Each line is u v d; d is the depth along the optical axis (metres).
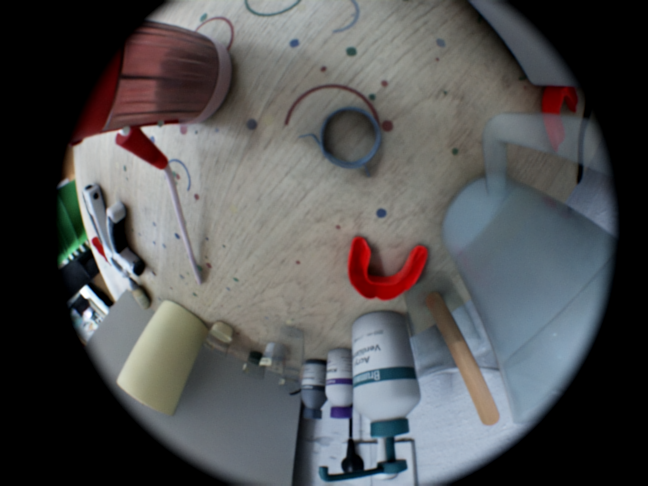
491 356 0.148
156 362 0.142
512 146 0.102
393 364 0.140
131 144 0.055
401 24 0.071
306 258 0.161
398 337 0.166
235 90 0.094
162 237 0.159
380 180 0.125
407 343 0.165
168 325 0.193
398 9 0.065
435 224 0.140
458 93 0.090
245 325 0.233
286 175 0.125
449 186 0.124
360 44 0.081
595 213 0.090
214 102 0.086
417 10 0.064
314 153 0.117
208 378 0.250
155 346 0.157
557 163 0.101
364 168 0.121
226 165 0.121
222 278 0.183
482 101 0.090
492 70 0.077
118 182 0.124
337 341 0.240
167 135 0.106
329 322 0.213
